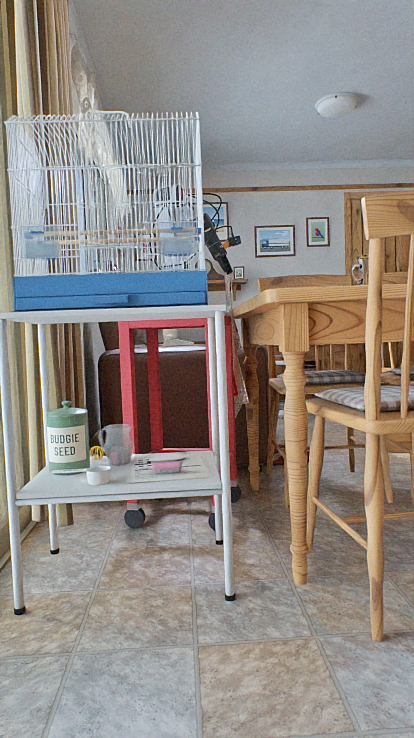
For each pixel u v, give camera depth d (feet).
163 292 3.847
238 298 16.646
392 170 16.654
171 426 7.341
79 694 2.943
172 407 7.346
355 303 4.034
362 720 2.661
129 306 3.892
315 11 8.766
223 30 9.204
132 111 12.299
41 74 5.295
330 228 16.663
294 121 13.239
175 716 2.741
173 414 7.349
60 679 3.081
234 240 6.320
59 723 2.724
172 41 9.482
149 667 3.161
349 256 16.689
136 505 5.468
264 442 7.479
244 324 6.527
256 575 4.325
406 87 11.630
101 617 3.759
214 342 4.893
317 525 5.403
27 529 5.583
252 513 5.849
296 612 3.723
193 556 4.753
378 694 2.848
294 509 4.089
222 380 3.819
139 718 2.737
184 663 3.187
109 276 3.816
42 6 5.258
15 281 3.784
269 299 3.860
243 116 12.820
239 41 9.566
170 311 3.757
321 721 2.665
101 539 5.251
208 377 5.203
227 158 15.773
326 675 3.023
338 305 4.028
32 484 4.032
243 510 5.962
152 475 4.125
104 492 3.830
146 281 3.832
